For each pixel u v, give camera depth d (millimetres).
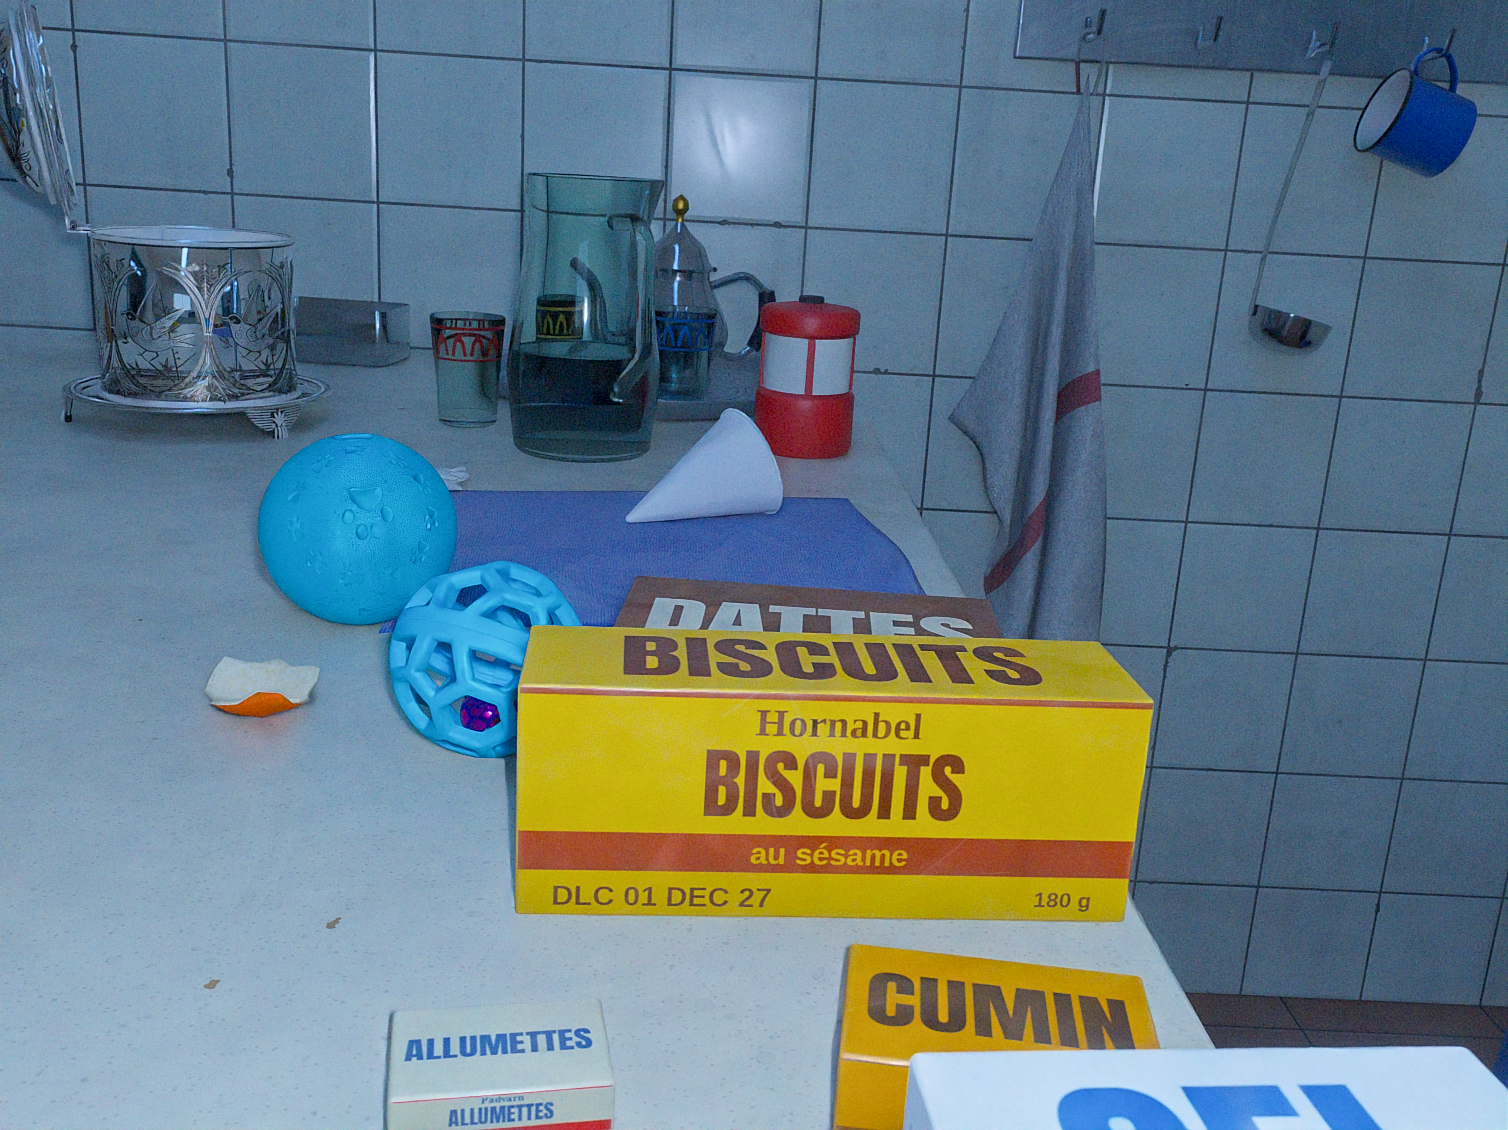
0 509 845
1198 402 1595
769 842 438
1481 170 1533
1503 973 1800
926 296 1556
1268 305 1567
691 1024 390
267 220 1520
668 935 433
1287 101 1510
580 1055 348
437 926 431
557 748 424
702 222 1530
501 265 1538
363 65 1480
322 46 1474
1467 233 1551
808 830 438
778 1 1472
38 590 708
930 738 432
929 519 1625
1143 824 1734
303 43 1473
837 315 1086
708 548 848
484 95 1491
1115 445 1606
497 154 1507
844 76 1493
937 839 442
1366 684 1691
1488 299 1571
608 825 432
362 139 1500
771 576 799
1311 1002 1796
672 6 1471
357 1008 389
